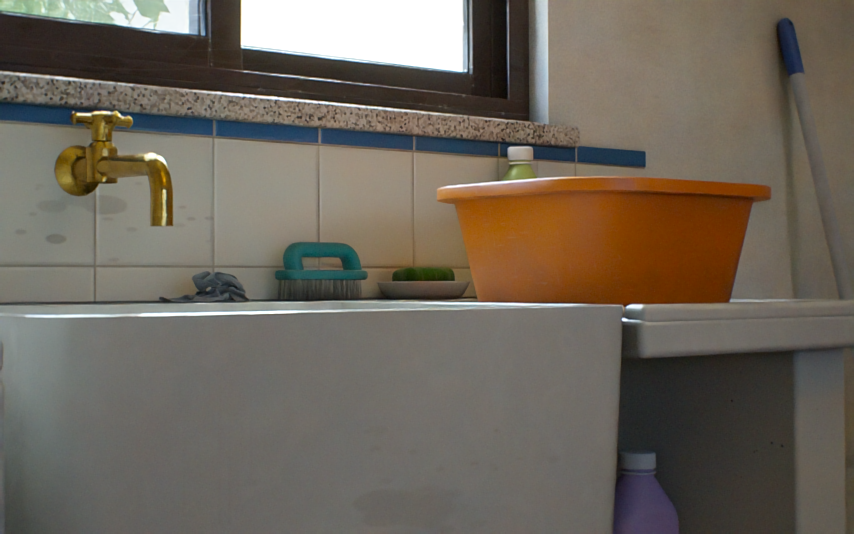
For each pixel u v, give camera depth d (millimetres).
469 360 1160
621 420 1718
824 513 1548
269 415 1037
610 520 1276
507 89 2054
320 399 1065
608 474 1270
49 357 946
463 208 1561
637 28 2129
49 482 949
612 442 1273
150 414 974
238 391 1019
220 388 1010
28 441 956
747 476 1572
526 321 1200
